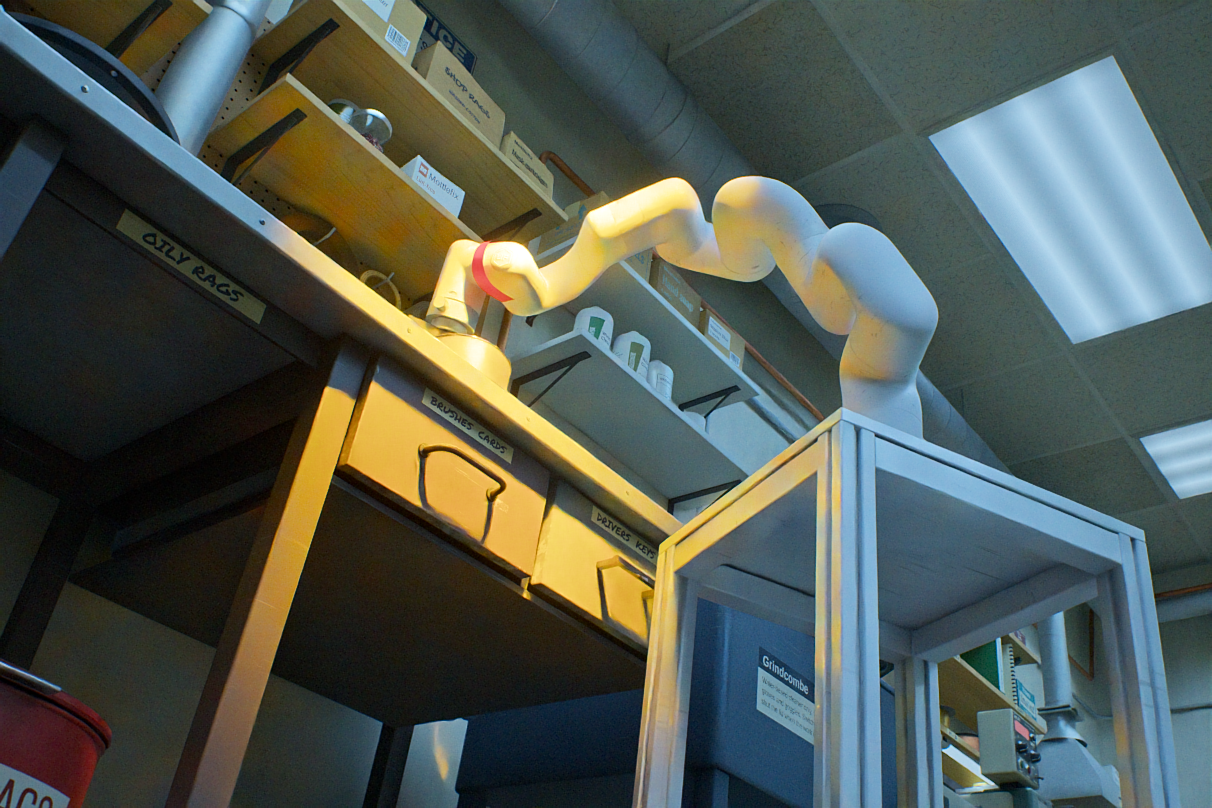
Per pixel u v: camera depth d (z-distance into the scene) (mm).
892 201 3463
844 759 884
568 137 2932
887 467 1068
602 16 2655
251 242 1102
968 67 3025
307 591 1385
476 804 1827
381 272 2180
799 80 3135
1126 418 4223
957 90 3093
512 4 2602
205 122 1819
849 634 947
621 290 2618
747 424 3253
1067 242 3503
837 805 867
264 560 1050
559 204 2810
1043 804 2824
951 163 3302
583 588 1371
